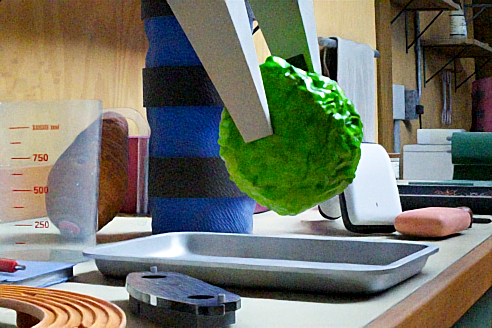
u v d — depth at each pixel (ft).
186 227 3.498
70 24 4.730
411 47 12.293
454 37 12.605
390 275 2.333
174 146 3.490
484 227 3.711
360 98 8.224
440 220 3.318
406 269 2.451
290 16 1.389
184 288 2.108
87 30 4.862
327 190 1.257
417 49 12.401
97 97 4.960
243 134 1.231
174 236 3.080
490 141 6.053
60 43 4.662
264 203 1.300
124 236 3.679
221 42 1.193
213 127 3.468
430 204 4.352
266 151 1.234
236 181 1.302
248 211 3.579
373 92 8.601
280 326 2.005
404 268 2.429
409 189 5.080
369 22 9.151
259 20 1.414
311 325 2.004
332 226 3.878
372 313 2.103
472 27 16.410
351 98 8.016
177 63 3.462
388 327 1.963
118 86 5.134
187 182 3.462
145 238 2.964
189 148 3.465
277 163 1.234
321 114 1.219
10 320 2.128
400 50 11.779
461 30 12.570
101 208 3.532
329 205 4.025
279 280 2.388
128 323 2.077
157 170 3.518
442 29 14.067
